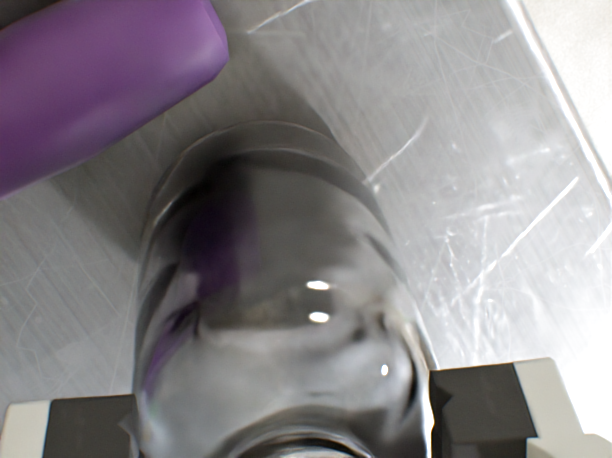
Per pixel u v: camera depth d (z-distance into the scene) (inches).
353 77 9.03
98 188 9.18
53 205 9.20
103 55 7.87
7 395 9.72
